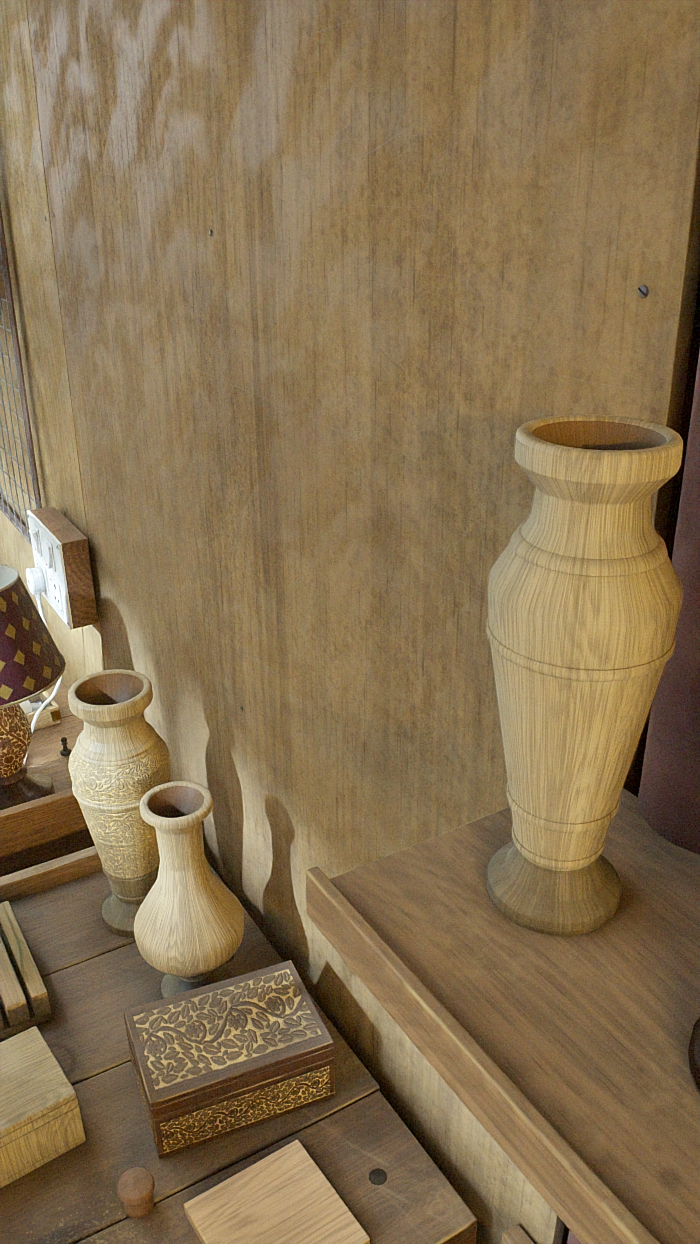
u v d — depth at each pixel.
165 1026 0.949
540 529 0.409
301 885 1.087
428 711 0.766
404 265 0.658
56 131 1.230
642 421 0.418
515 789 0.465
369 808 0.895
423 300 0.649
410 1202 0.863
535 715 0.427
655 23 0.444
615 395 0.522
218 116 0.840
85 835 1.393
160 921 1.008
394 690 0.805
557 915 0.472
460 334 0.624
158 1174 0.889
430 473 0.689
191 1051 0.921
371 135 0.656
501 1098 0.379
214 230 0.898
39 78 1.243
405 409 0.697
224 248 0.889
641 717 0.431
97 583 1.554
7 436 1.797
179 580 1.206
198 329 0.981
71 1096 0.889
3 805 1.450
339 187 0.704
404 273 0.660
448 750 0.753
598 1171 0.359
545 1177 0.364
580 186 0.508
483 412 0.622
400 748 0.818
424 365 0.665
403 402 0.698
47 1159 0.897
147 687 1.077
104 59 1.036
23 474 1.852
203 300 0.955
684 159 0.449
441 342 0.643
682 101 0.442
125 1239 0.832
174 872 0.998
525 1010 0.431
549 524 0.404
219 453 1.007
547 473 0.386
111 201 1.114
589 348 0.531
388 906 0.494
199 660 1.210
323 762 0.959
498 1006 0.434
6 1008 1.020
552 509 0.402
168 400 1.099
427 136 0.605
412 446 0.701
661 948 0.464
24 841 1.344
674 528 0.570
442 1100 0.904
